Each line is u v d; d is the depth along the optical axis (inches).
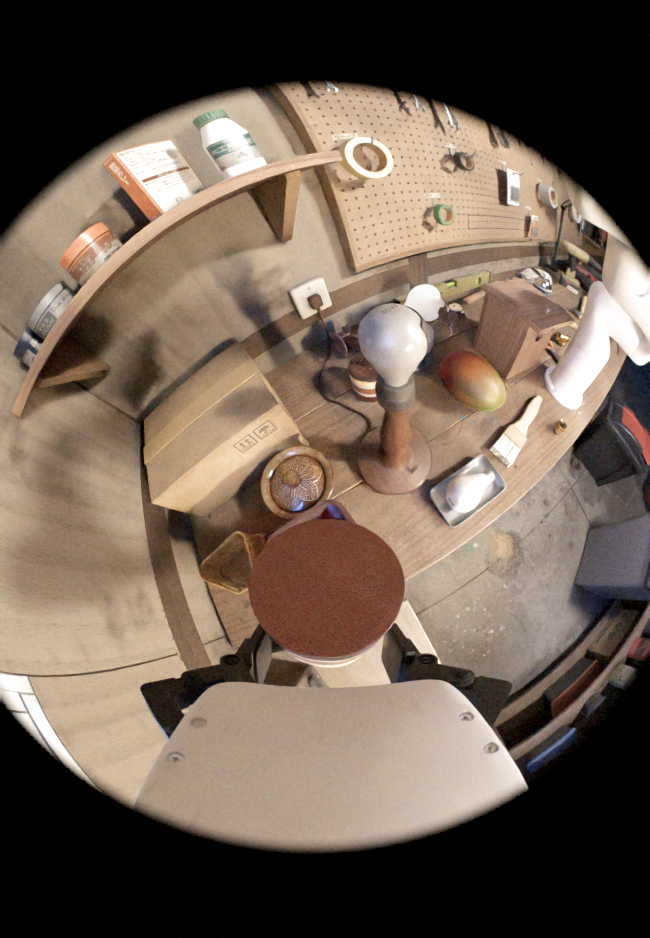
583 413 11.81
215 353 19.42
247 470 17.59
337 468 17.85
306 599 4.22
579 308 13.81
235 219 9.85
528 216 8.61
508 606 31.42
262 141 4.02
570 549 29.10
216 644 14.66
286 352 23.02
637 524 11.61
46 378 7.39
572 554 28.46
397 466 15.16
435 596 37.87
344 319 22.10
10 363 5.66
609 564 16.56
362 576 4.56
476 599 34.70
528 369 15.09
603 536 21.52
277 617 3.92
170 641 11.30
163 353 16.66
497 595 33.29
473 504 12.05
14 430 6.34
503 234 12.80
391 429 11.38
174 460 15.01
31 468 7.40
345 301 20.10
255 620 15.52
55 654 3.74
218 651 14.28
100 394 15.76
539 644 24.38
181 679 2.59
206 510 19.20
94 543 10.42
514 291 10.35
